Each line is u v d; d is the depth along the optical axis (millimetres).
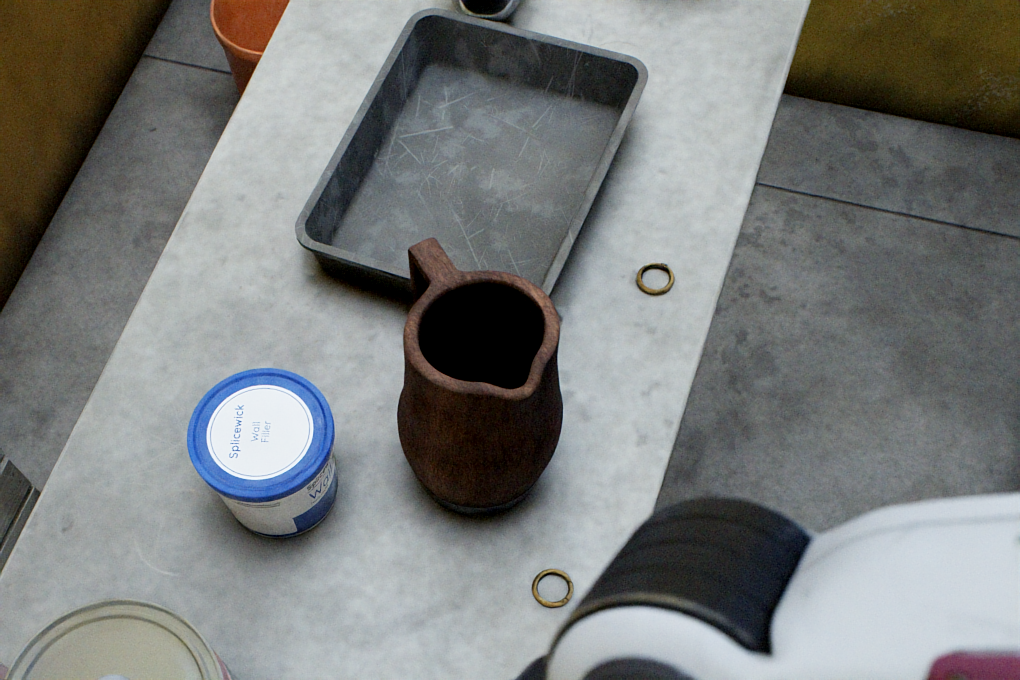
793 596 231
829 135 1915
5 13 1715
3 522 1555
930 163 1876
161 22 2152
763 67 892
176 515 797
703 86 891
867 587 214
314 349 836
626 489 772
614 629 240
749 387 1757
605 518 766
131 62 2103
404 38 871
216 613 767
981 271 1794
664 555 251
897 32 1766
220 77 2088
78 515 804
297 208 884
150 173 2021
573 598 747
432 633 748
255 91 931
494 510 762
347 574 768
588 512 769
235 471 702
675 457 1726
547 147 878
